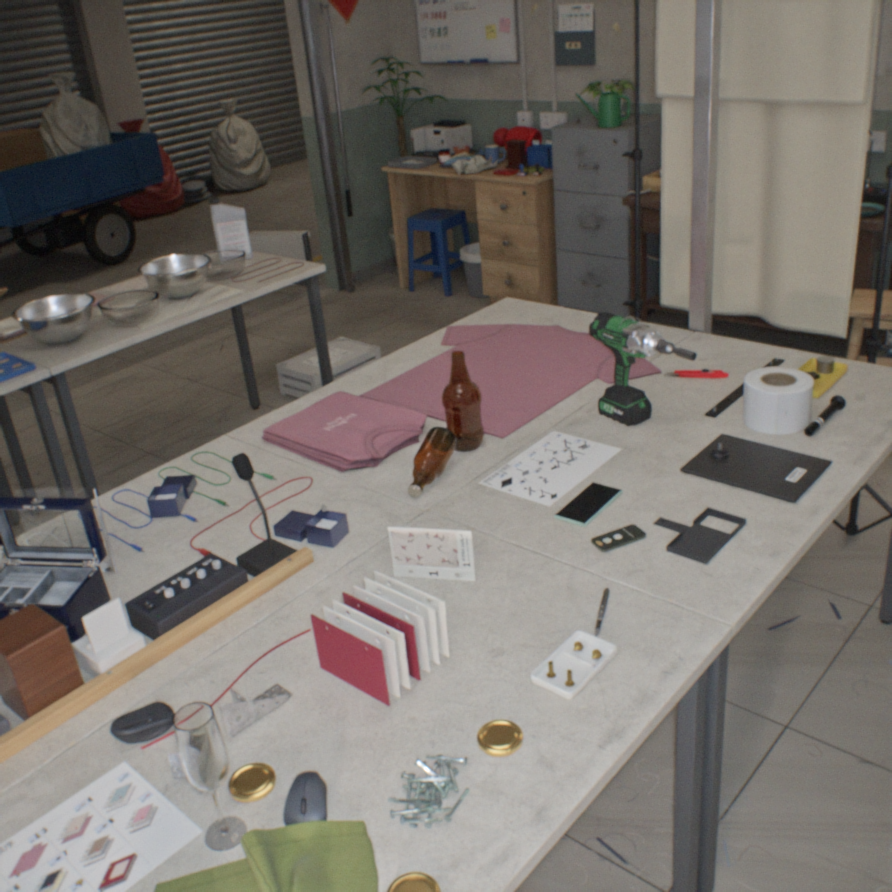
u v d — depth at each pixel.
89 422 4.516
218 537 2.021
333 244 5.870
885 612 2.716
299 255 6.085
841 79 2.567
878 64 4.133
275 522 2.056
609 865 2.101
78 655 1.647
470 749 1.419
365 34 5.680
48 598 1.780
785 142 2.763
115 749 1.483
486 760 1.397
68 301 3.319
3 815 1.380
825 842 2.102
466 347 2.859
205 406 4.565
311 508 2.096
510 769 1.378
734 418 2.303
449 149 5.458
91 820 1.358
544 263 5.150
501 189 5.073
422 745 1.435
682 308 3.220
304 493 2.159
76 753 1.482
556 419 2.383
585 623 1.659
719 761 1.836
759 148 2.862
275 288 3.650
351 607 1.596
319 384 4.418
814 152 2.737
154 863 1.282
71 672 1.561
